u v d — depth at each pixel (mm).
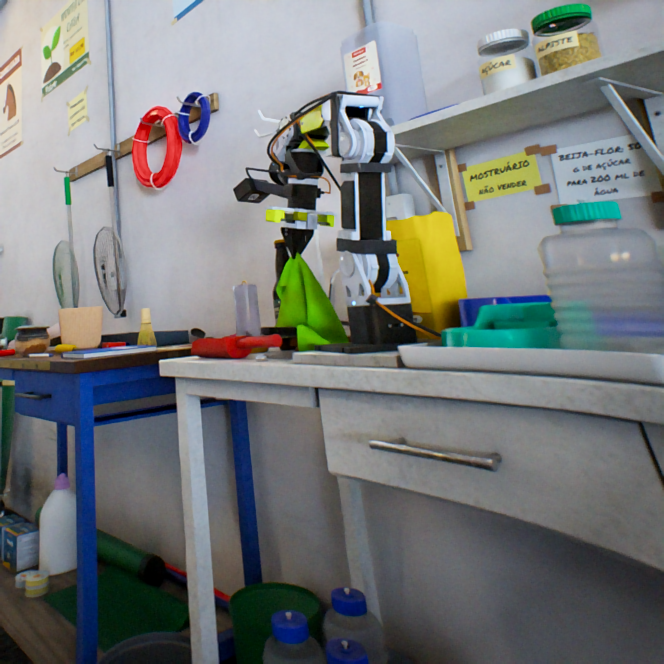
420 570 1387
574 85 1003
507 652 1257
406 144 1301
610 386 654
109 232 2434
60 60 3252
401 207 1437
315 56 1746
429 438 833
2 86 3998
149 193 2419
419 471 842
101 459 2558
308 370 978
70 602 1858
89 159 2840
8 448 3092
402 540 1423
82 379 1559
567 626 1182
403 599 1419
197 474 1249
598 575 1143
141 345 1851
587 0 1195
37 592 1933
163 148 2361
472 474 785
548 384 697
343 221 1063
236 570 1855
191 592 1212
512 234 1267
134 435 2367
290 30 1838
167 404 1725
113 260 2393
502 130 1242
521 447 741
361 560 1419
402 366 879
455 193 1349
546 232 1216
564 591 1181
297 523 1675
